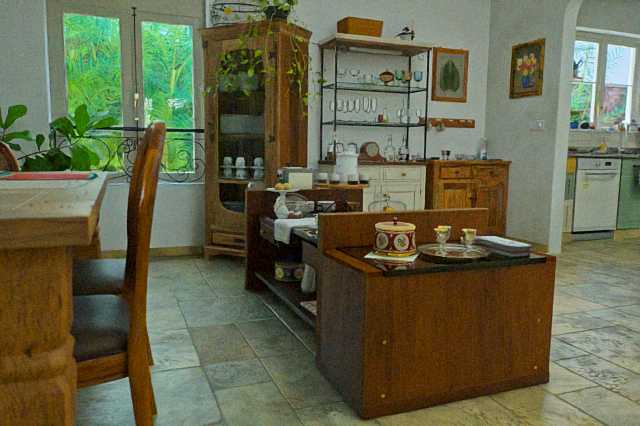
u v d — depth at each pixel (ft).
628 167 17.557
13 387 2.667
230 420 5.467
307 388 6.227
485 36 17.024
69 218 2.536
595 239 17.565
